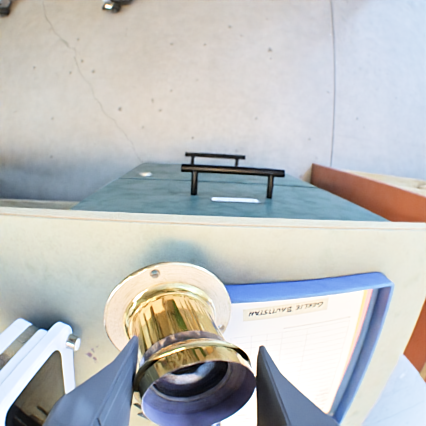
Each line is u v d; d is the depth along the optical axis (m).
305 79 1.091
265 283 0.276
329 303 0.279
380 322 0.270
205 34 1.025
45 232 0.250
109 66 1.026
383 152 1.180
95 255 0.258
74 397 0.097
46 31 0.954
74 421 0.083
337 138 1.154
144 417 0.298
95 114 1.066
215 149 1.133
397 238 0.278
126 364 0.132
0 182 1.086
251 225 0.266
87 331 0.276
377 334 0.272
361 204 0.791
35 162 1.085
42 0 0.906
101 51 1.008
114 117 1.076
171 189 0.483
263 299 0.246
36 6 0.910
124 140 1.099
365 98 1.121
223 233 0.262
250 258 0.269
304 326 0.283
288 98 1.105
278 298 0.247
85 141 1.086
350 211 0.404
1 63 0.959
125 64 1.030
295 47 1.057
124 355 0.137
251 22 1.023
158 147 1.115
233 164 1.150
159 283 0.204
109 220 0.256
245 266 0.270
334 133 1.148
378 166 1.193
